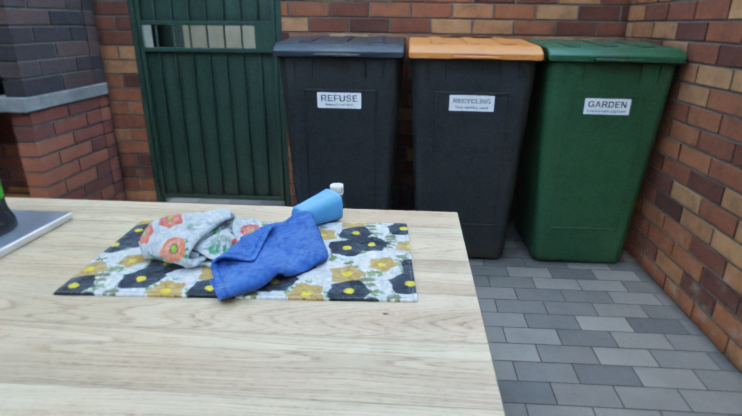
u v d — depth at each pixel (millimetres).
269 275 790
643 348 1825
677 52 2064
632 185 2294
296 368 622
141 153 3118
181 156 3131
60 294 778
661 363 1744
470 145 2268
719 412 1526
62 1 2573
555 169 2287
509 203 2381
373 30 2775
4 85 2336
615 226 2380
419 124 2247
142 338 676
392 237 996
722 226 1818
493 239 2449
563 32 2716
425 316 737
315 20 2776
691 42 2066
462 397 577
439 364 633
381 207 2420
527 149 2551
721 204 1837
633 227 2531
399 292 794
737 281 1727
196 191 3207
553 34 2729
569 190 2323
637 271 2399
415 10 2726
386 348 663
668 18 2246
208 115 3029
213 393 578
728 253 1780
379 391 585
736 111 1760
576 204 2348
